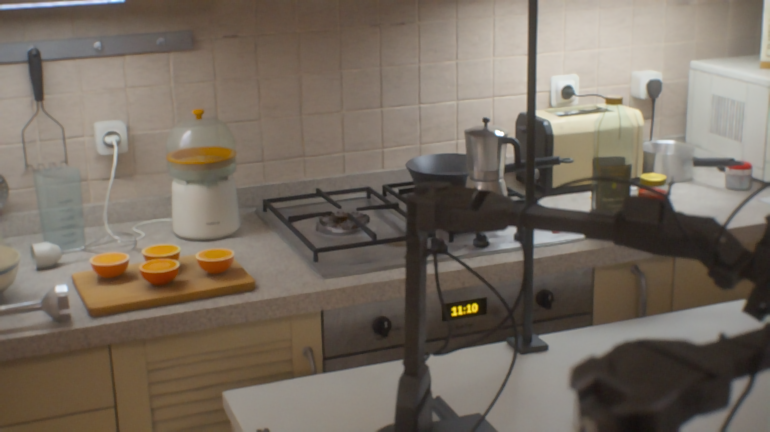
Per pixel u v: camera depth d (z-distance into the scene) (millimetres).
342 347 2178
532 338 2140
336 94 2654
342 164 2708
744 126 2736
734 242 1333
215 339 2080
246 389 1981
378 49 2663
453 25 2716
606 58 2895
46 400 1994
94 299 2018
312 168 2683
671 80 2986
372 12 2632
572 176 2659
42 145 2442
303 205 2616
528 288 2088
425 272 1498
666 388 887
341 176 2693
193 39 2501
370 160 2731
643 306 2361
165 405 2082
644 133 2997
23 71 2387
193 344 2066
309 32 2590
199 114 2363
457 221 1401
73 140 2463
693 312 2279
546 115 2673
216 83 2546
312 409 1900
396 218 2502
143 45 2448
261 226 2481
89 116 2461
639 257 2330
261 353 2132
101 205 2502
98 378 2018
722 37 3005
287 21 2565
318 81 2630
